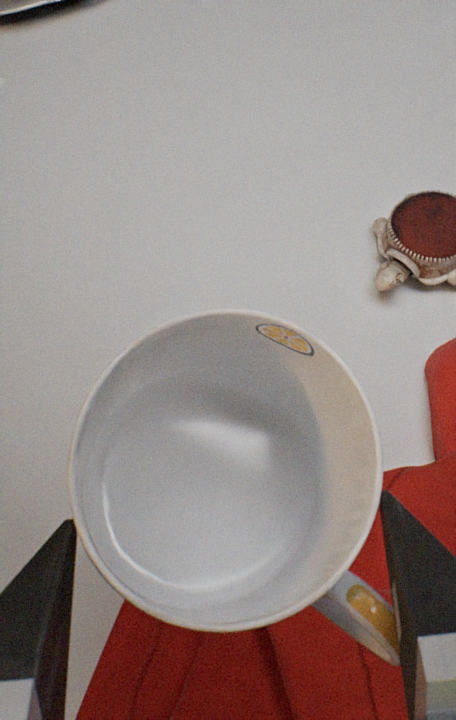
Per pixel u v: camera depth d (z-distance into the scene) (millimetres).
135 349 293
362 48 735
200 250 611
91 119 663
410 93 713
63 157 641
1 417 532
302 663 438
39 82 677
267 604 307
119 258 600
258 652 463
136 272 596
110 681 457
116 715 449
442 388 547
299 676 437
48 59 691
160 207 626
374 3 766
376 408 561
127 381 329
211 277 600
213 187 641
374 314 598
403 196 655
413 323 597
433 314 603
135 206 625
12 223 606
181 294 590
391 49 738
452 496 500
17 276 584
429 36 751
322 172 659
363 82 714
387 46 739
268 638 468
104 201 624
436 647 239
